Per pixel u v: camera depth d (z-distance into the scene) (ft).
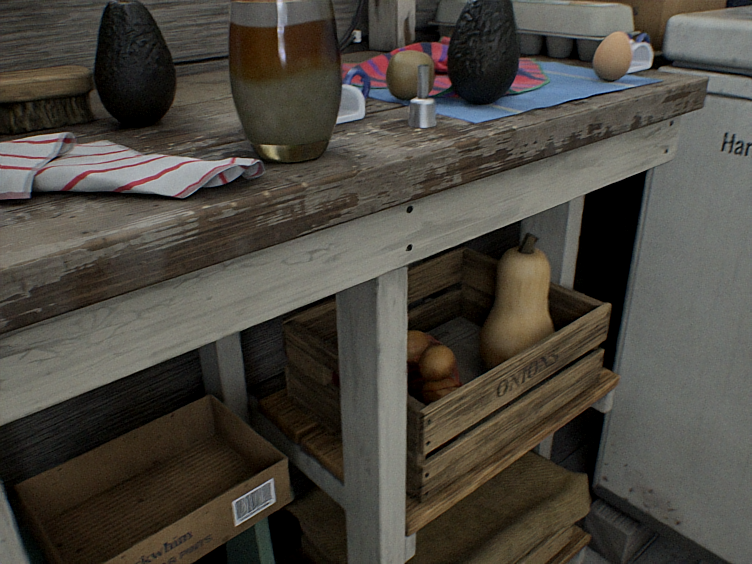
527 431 2.987
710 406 3.322
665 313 3.362
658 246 3.282
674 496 3.649
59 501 2.595
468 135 1.835
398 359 2.136
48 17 2.461
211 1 2.851
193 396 3.482
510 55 2.037
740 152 2.850
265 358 3.723
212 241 1.371
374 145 1.756
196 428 2.953
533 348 2.780
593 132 2.178
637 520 3.953
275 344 3.738
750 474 3.262
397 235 1.853
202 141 1.822
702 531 3.575
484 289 3.656
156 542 2.257
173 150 1.746
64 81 1.947
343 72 2.734
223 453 2.915
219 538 2.460
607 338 6.170
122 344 1.408
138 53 1.839
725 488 3.391
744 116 2.795
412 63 2.144
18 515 3.043
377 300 1.986
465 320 3.815
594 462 4.831
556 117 2.027
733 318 3.097
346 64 2.929
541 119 1.993
